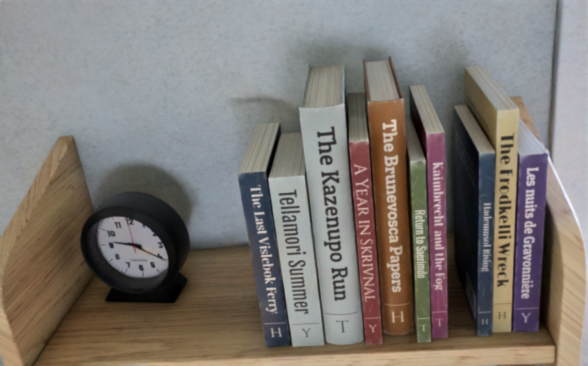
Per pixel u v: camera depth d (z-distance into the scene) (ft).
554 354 1.733
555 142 2.131
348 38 2.084
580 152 2.140
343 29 2.073
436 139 1.548
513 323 1.781
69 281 2.190
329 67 1.931
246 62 2.144
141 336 1.984
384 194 1.651
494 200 1.633
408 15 2.038
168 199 2.395
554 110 2.091
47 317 2.027
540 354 1.735
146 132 2.283
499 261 1.700
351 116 1.740
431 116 1.659
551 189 1.746
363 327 1.893
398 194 1.648
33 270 1.964
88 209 2.381
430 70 2.109
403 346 1.792
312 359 1.803
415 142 1.677
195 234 2.453
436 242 1.672
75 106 2.260
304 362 1.810
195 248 2.481
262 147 1.782
